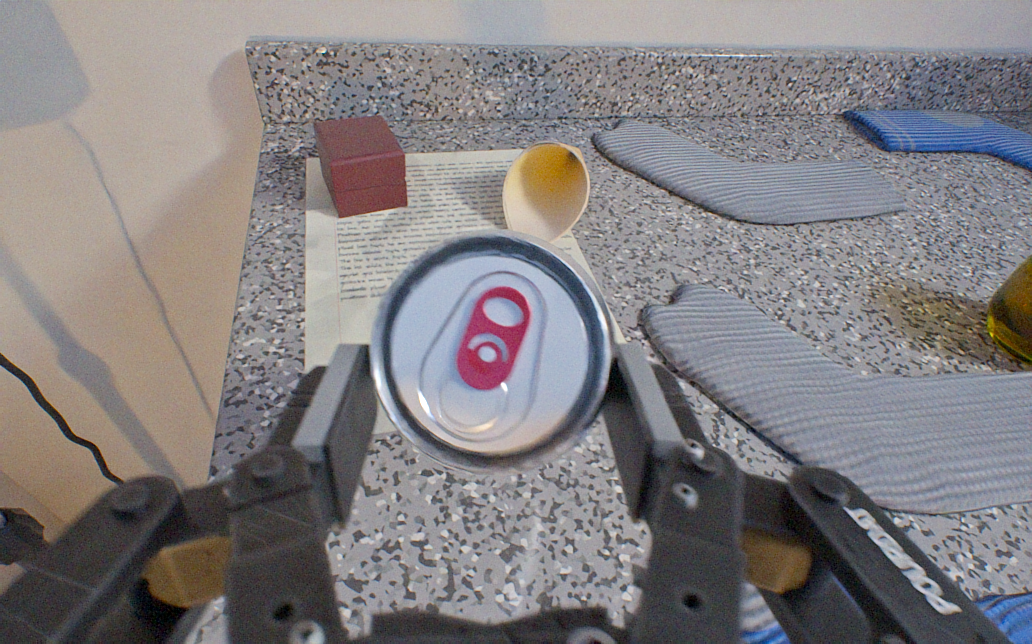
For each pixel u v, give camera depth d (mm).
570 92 572
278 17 491
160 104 522
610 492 303
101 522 80
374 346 123
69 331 690
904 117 658
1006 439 340
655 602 66
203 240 638
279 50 483
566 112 588
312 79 506
